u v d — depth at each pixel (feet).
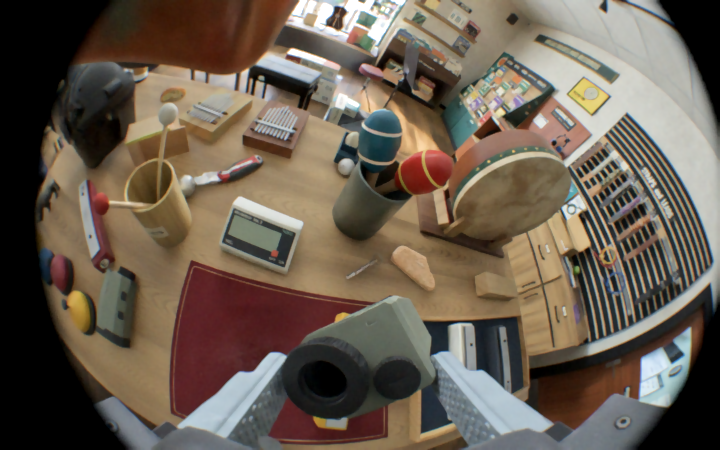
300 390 0.189
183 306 0.688
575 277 4.351
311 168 1.609
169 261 0.751
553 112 6.179
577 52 4.697
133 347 0.369
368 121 0.967
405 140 8.332
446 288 1.632
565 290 3.630
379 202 1.127
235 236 0.950
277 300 0.995
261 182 1.322
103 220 0.492
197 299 0.755
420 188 1.061
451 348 1.266
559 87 5.930
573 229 4.622
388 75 10.748
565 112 5.637
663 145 1.817
